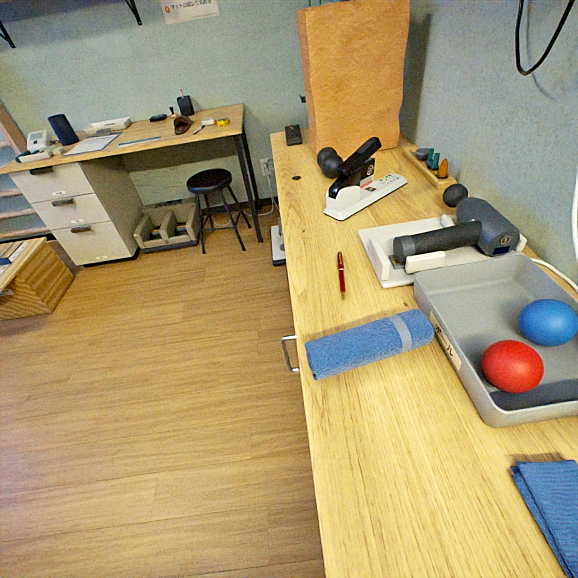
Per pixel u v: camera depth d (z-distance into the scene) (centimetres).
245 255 208.8
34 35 176.1
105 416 136.6
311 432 39.6
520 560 28.8
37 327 184.4
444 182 77.1
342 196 71.6
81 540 104.7
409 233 65.1
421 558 29.8
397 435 38.0
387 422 39.2
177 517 105.8
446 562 29.3
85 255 211.8
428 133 91.4
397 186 80.5
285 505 104.1
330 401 42.2
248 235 226.0
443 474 34.4
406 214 72.1
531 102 53.8
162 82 195.1
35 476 122.0
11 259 180.9
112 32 177.8
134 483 115.3
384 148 99.9
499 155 63.5
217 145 221.9
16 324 188.8
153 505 109.3
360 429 39.1
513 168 60.3
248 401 132.8
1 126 191.9
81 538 105.1
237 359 149.1
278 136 123.2
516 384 36.1
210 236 231.8
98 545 103.0
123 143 171.7
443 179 78.0
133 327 173.9
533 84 52.8
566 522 29.3
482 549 29.7
